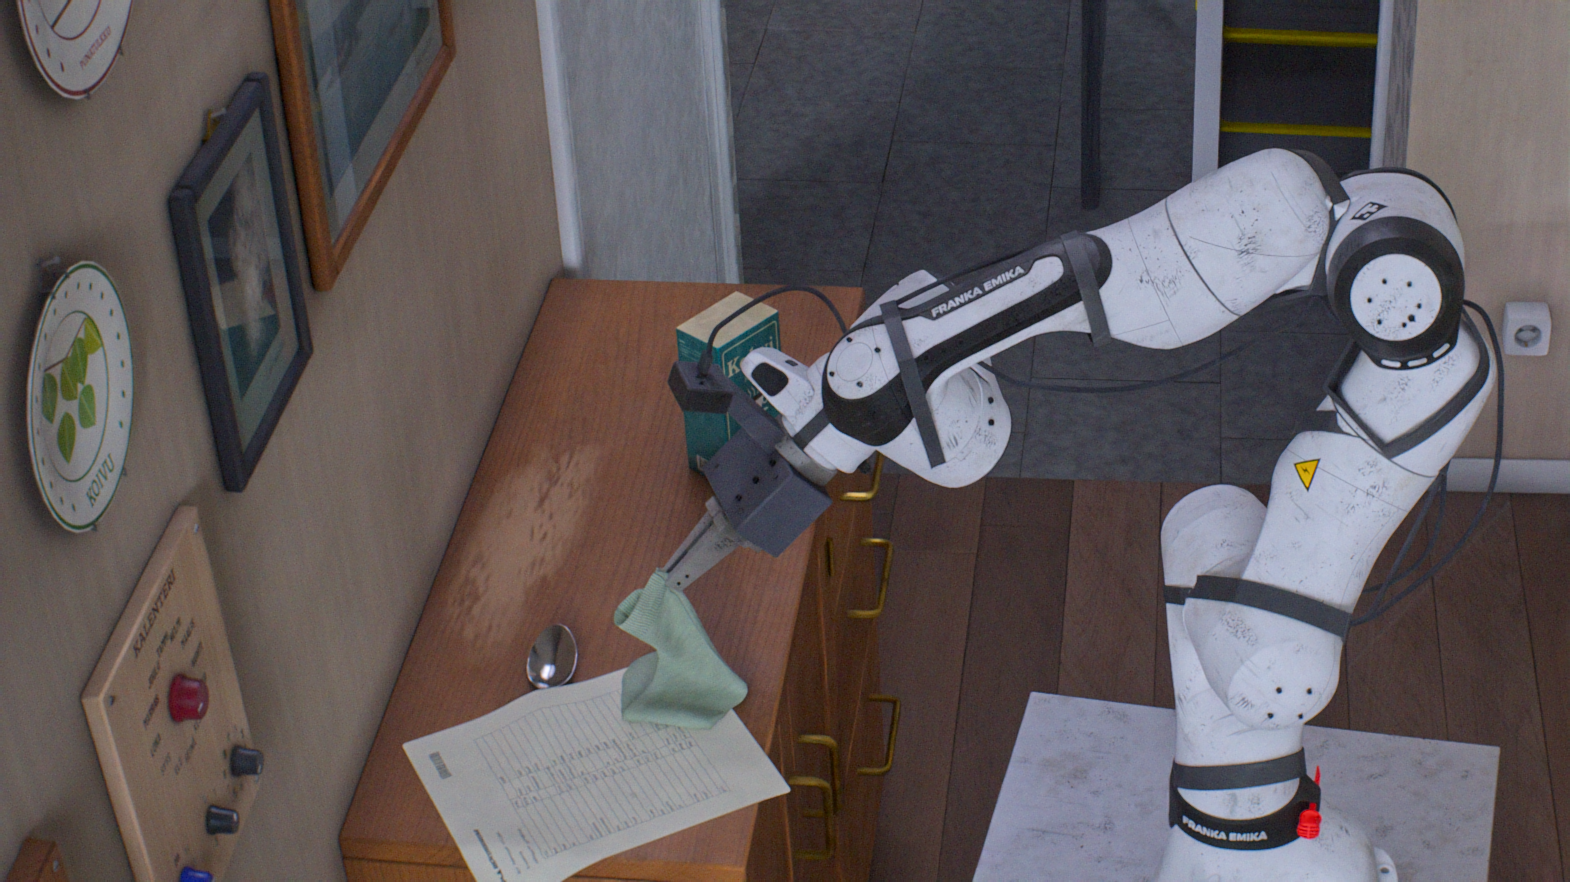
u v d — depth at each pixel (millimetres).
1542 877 3182
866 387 2041
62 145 1551
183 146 1761
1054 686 3511
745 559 2458
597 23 3096
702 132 3823
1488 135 3579
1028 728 2531
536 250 2818
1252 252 2018
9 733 1473
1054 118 4885
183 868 1720
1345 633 2076
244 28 1877
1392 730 3427
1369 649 3571
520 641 2350
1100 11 4405
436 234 2420
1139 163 4740
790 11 5279
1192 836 2245
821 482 2205
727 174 3943
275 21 1930
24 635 1498
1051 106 4925
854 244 4501
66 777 1558
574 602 2400
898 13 5268
